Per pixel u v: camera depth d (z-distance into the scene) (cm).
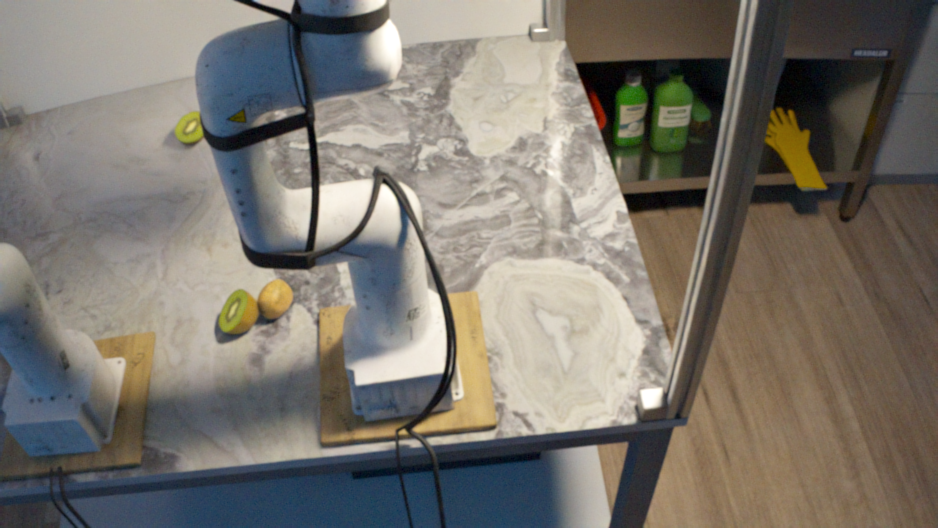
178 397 106.3
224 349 109.7
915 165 212.7
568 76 135.3
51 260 122.4
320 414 102.0
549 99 132.0
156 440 103.2
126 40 135.5
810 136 210.4
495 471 161.2
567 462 160.9
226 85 64.4
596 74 228.2
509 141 126.8
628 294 109.2
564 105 130.9
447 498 159.0
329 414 101.8
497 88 134.4
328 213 80.2
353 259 83.8
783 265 212.6
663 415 98.4
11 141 141.6
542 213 118.0
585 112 129.7
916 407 186.8
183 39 137.3
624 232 115.1
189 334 111.6
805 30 164.6
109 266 120.1
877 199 224.5
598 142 125.5
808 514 175.4
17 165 137.1
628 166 206.3
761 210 223.6
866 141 194.4
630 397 101.0
